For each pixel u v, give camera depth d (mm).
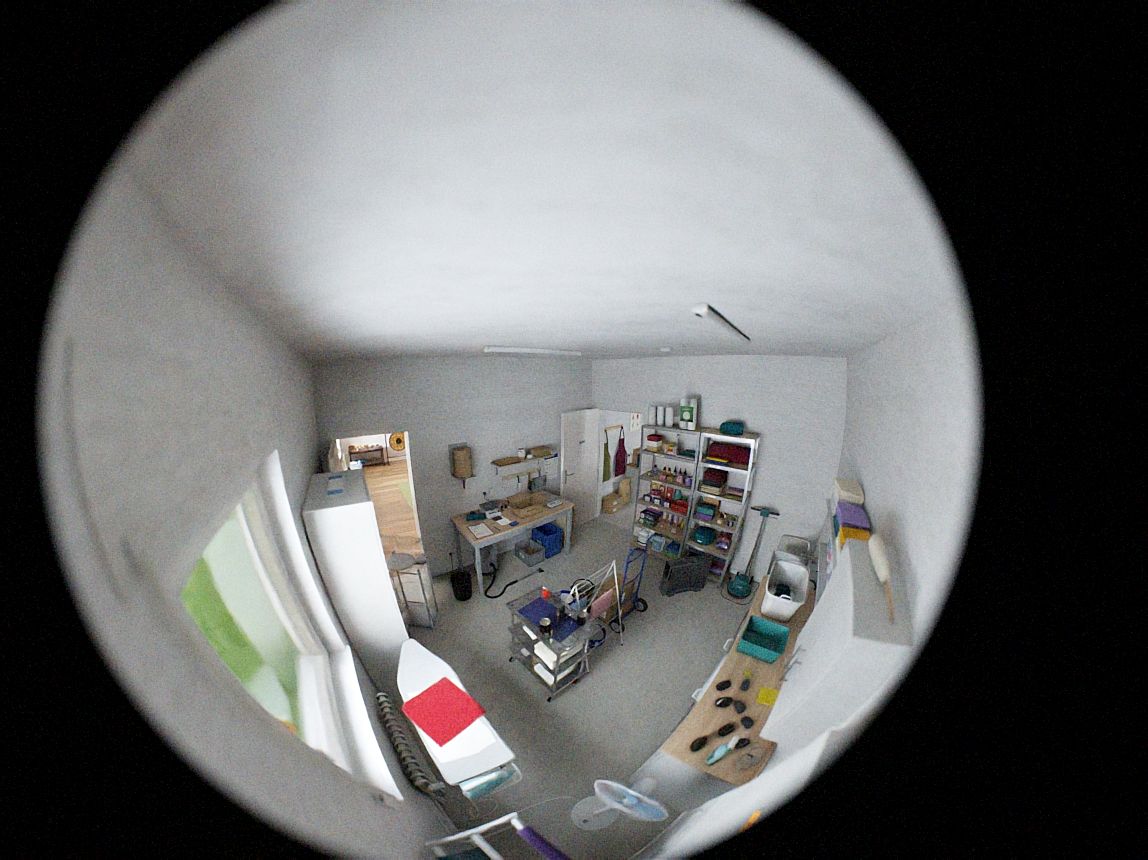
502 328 1626
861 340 772
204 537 382
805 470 2011
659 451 3497
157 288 167
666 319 1269
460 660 2063
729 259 498
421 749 1034
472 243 546
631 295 921
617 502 5137
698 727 607
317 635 1053
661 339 1975
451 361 3377
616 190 339
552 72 132
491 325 1521
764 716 441
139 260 101
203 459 343
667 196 327
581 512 4746
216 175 133
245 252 349
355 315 1035
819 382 1828
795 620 974
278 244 374
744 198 263
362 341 1689
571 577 3364
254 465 674
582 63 115
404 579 3316
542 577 3415
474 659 2085
